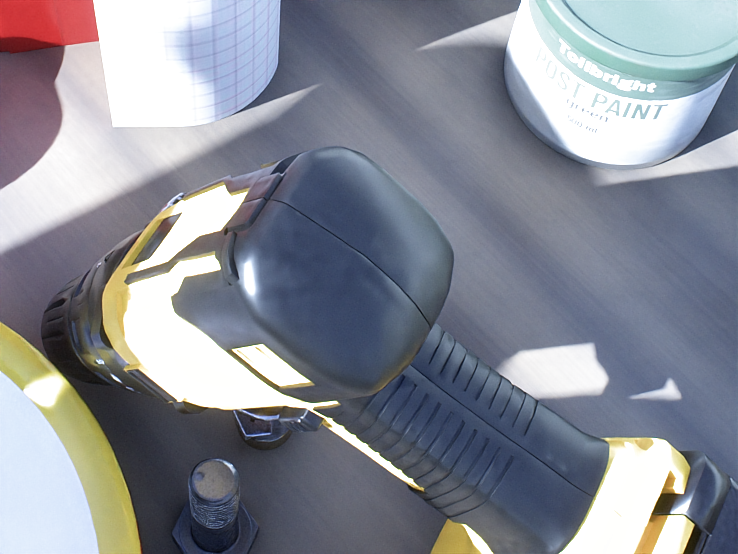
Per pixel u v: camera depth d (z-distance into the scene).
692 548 0.350
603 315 0.499
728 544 0.352
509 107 0.551
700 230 0.523
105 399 0.466
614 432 0.471
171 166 0.524
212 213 0.334
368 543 0.442
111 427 0.460
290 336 0.295
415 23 0.573
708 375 0.487
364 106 0.547
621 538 0.342
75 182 0.516
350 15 0.573
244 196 0.325
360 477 0.456
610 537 0.342
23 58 0.548
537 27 0.506
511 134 0.544
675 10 0.486
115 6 0.465
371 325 0.301
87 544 0.394
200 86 0.512
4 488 0.424
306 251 0.299
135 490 0.447
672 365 0.488
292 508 0.448
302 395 0.319
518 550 0.347
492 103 0.552
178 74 0.503
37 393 0.417
